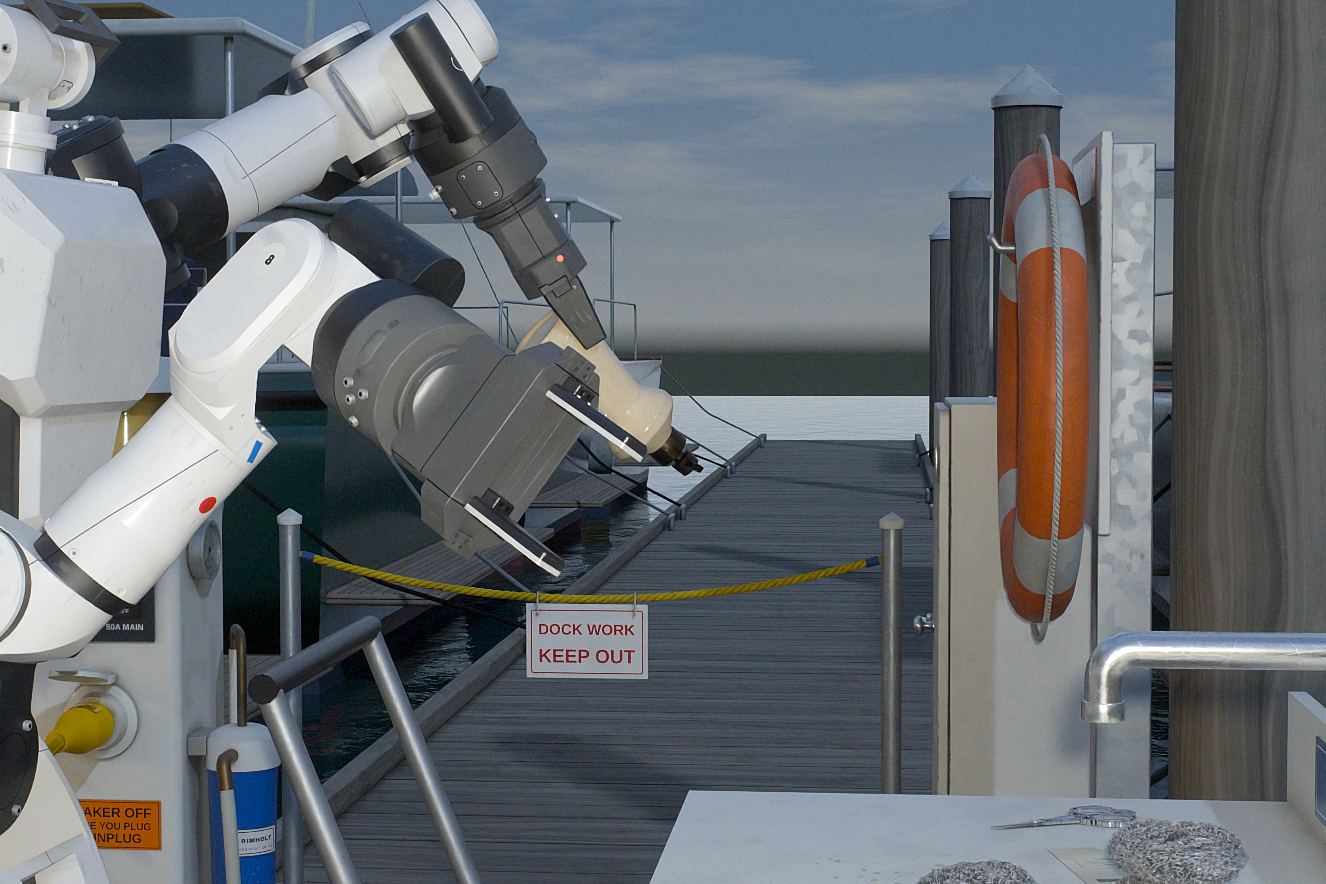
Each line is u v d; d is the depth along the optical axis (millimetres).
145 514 1252
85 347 1505
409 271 1250
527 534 1133
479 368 1174
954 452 3104
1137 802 1749
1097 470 2581
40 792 1632
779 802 1751
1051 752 3111
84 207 1519
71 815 1628
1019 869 1393
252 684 2014
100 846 3279
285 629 3564
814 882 1494
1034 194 2589
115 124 1728
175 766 3267
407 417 1185
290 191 1860
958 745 3124
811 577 3483
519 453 1172
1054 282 2498
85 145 1697
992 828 1657
